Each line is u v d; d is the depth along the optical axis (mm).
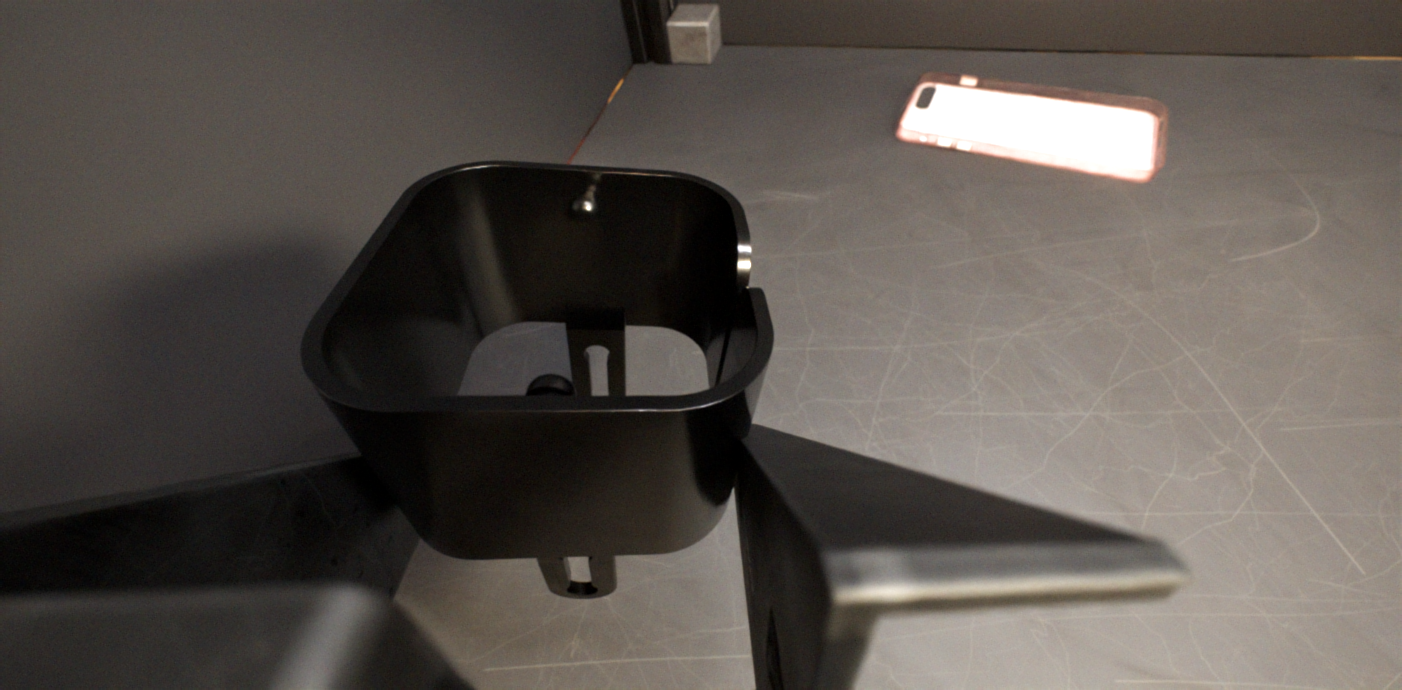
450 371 124
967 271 291
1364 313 244
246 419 211
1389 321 240
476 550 98
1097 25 372
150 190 168
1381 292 249
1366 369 230
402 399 67
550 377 76
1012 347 260
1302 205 283
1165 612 191
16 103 138
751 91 423
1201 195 297
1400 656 175
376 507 100
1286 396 228
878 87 401
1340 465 210
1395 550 192
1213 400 232
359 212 241
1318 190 287
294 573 79
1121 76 366
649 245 132
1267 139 313
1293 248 269
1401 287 249
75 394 160
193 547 64
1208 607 190
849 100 397
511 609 225
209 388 196
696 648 206
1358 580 188
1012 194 318
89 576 53
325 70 214
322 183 222
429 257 111
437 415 66
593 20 399
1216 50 363
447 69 274
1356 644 179
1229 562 197
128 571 57
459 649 219
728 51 464
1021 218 307
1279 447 217
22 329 147
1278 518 203
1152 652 185
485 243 128
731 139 390
